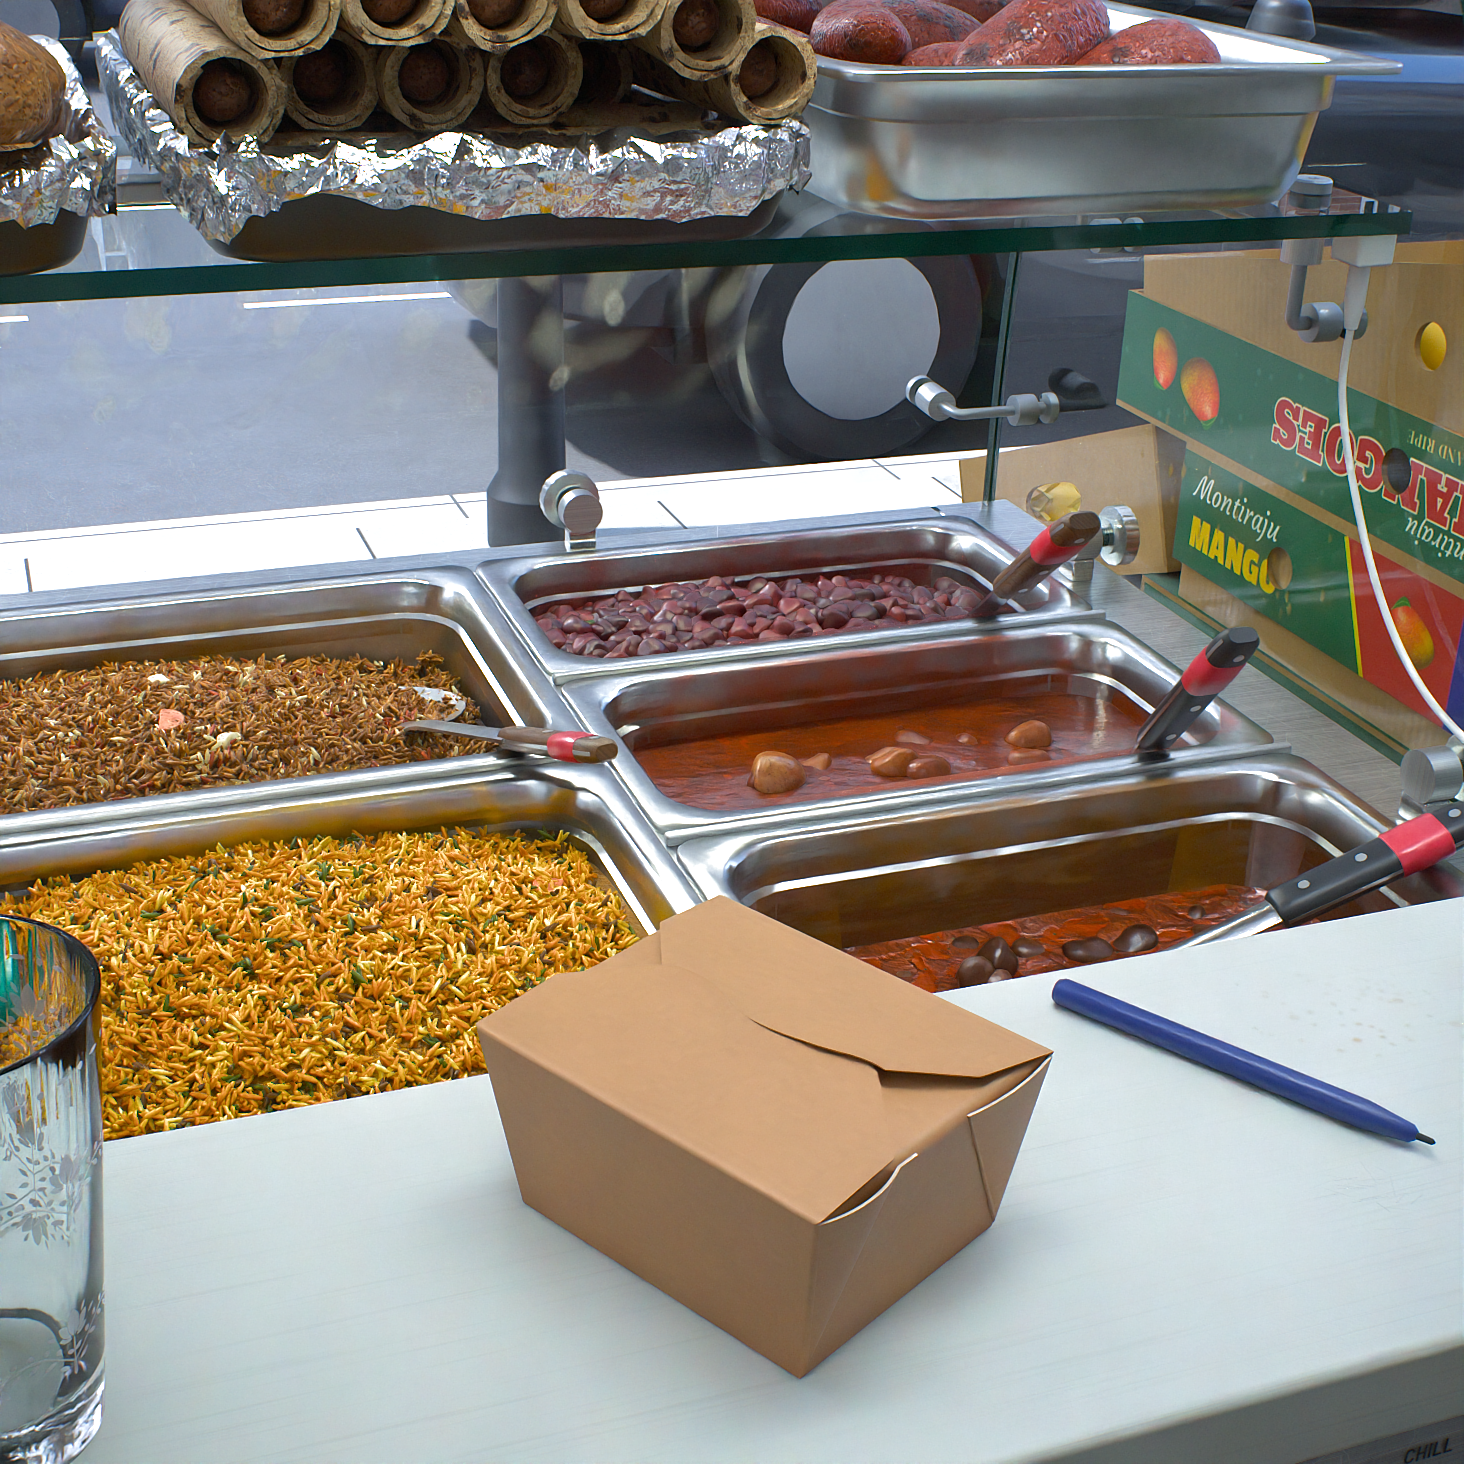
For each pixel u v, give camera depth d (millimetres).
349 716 1072
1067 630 1131
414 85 754
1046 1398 549
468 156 717
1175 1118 667
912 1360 561
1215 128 857
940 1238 585
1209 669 921
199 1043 750
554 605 1201
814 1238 517
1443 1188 637
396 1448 525
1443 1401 584
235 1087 732
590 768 956
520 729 953
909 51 908
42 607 1116
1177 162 859
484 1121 654
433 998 783
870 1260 552
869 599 1204
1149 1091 680
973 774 962
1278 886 896
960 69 789
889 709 1105
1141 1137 657
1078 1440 536
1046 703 1123
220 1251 593
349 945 807
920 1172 552
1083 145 840
